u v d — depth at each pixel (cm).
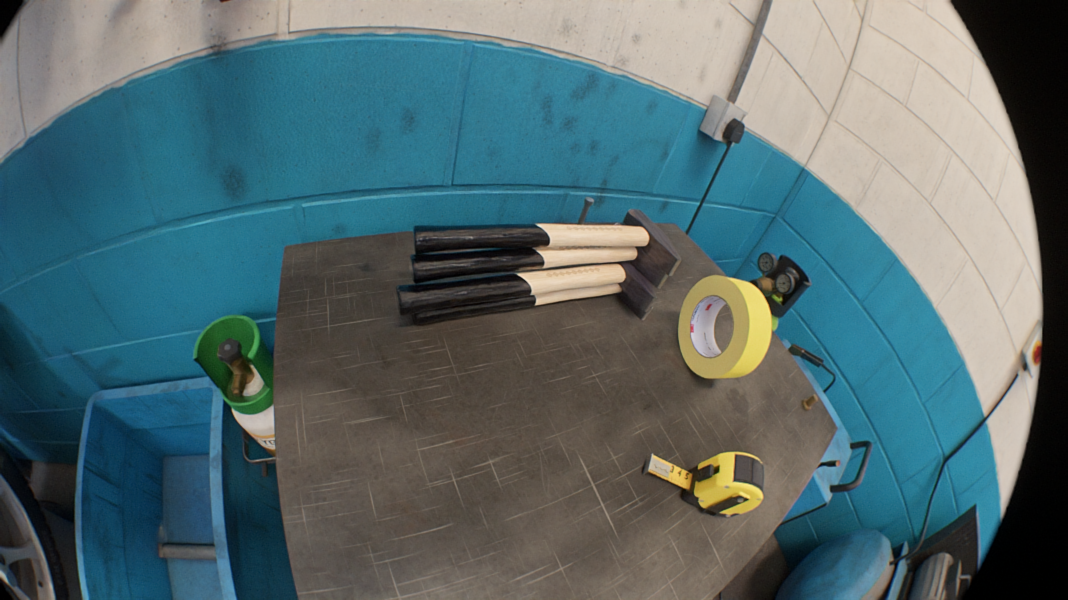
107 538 27.3
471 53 34.7
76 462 54.3
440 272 34.0
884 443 53.0
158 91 20.9
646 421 33.4
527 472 27.9
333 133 36.4
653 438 32.0
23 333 21.9
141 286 36.7
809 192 79.0
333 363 31.7
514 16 31.9
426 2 27.8
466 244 34.4
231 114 28.5
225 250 41.0
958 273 25.8
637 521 25.6
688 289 52.6
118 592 21.1
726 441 32.7
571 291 42.5
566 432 31.3
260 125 31.3
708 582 21.0
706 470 25.6
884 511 44.9
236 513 44.3
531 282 37.8
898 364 51.3
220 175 33.1
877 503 49.4
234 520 42.5
